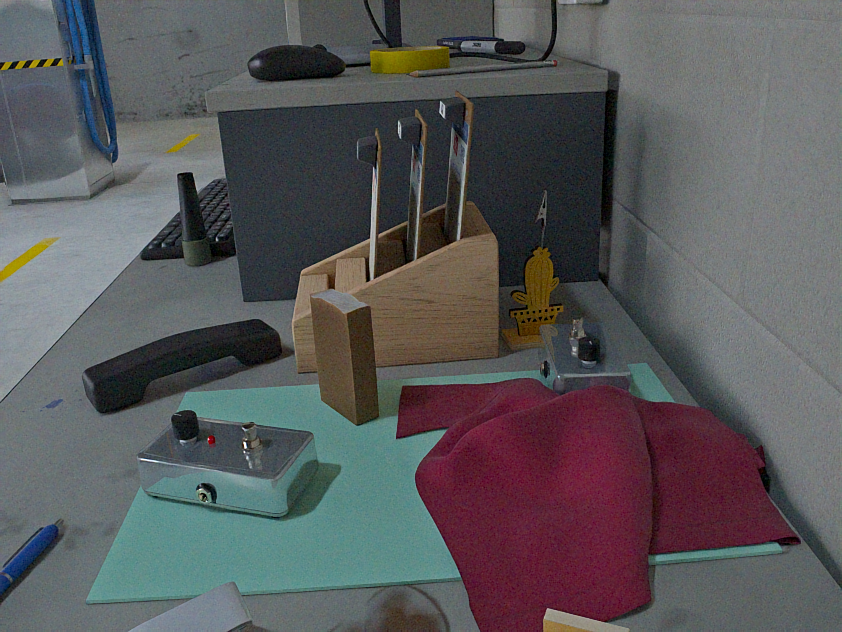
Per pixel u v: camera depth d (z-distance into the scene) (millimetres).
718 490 494
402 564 452
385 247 770
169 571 454
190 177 974
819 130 434
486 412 586
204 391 670
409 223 760
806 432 469
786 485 498
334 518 496
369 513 499
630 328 762
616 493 471
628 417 530
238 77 932
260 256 856
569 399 545
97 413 647
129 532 490
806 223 455
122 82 9301
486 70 837
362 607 425
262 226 843
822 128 430
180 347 672
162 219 4884
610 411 534
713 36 567
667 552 450
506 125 815
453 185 724
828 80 420
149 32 9098
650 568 443
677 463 513
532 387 598
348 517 496
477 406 617
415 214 698
